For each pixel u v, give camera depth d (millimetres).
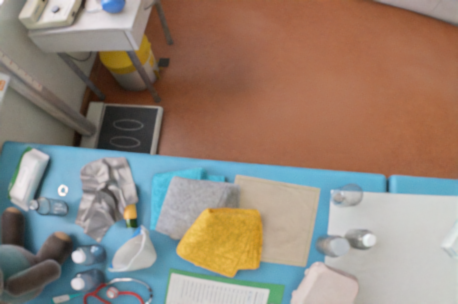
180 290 818
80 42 1024
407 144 1617
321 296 712
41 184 891
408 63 1744
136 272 832
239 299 811
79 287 693
